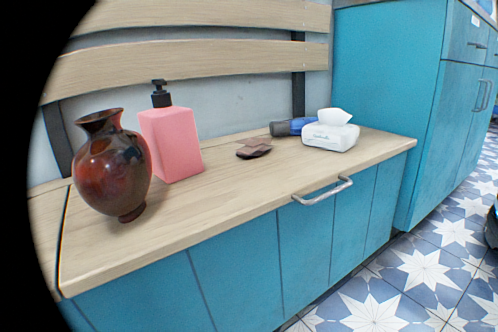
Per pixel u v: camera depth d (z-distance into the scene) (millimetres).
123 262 256
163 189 409
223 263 383
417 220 879
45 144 428
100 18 382
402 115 733
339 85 886
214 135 693
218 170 479
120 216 302
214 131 689
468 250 868
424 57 624
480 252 854
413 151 742
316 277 600
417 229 997
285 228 453
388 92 744
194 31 556
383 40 698
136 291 298
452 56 600
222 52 572
